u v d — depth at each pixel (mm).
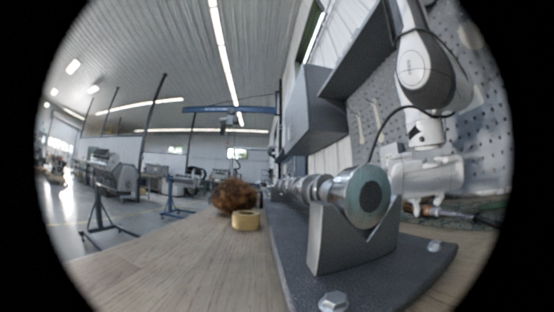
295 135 1236
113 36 1340
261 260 130
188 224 217
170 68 3597
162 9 1480
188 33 2466
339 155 1070
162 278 63
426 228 122
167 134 10495
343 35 842
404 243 92
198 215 291
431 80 80
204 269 97
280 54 3549
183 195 5909
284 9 2103
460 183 116
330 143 1179
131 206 2374
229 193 318
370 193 94
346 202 92
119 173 848
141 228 1507
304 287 67
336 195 104
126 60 2470
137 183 2973
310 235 103
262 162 10971
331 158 1193
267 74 4466
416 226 146
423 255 57
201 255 122
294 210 358
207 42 2919
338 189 103
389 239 89
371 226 90
